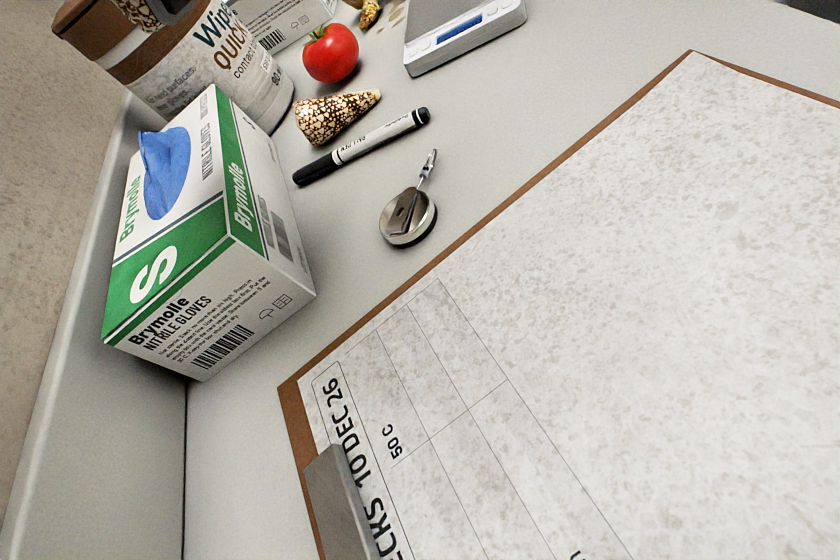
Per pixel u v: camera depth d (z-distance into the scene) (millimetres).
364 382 258
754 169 205
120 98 548
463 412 219
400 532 206
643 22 292
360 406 252
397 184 339
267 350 321
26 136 381
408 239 292
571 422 192
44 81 443
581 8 331
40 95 426
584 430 188
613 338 200
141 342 294
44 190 364
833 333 162
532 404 204
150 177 351
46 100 430
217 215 284
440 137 340
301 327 315
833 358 158
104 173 420
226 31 433
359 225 337
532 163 281
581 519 173
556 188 256
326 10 564
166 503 277
